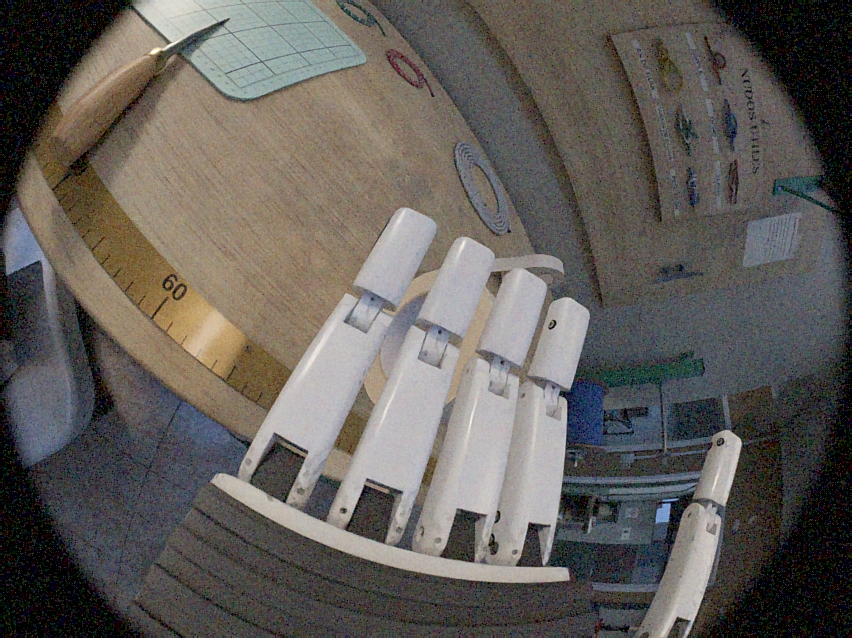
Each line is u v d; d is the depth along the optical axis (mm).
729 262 367
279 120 142
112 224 63
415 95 298
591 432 715
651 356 754
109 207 60
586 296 686
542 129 406
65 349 179
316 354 56
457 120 395
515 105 387
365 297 70
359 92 210
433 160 300
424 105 312
